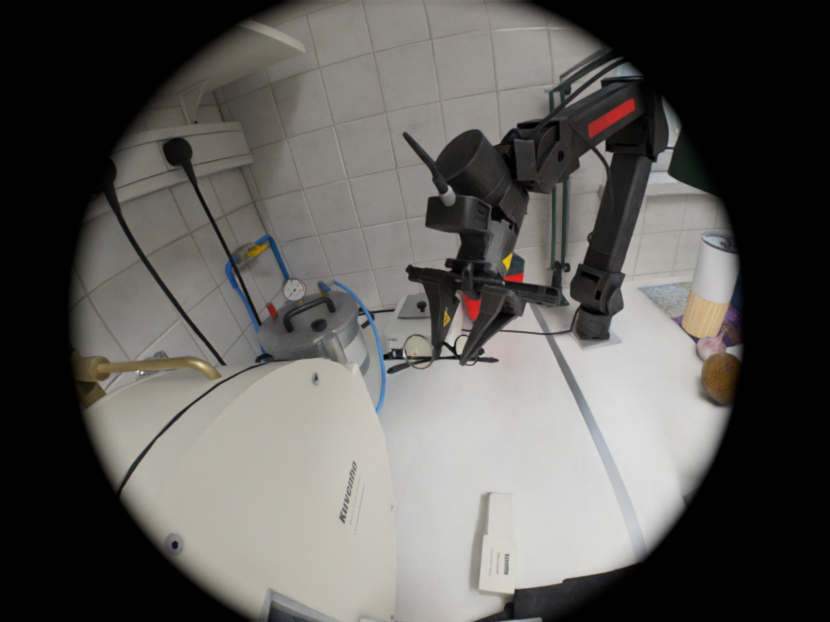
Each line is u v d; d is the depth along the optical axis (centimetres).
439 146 57.4
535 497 34.7
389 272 73.8
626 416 40.7
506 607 25.3
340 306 54.1
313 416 16.2
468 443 43.1
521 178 28.1
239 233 60.8
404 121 55.3
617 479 33.7
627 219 42.2
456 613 26.1
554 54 46.1
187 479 8.0
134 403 11.4
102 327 31.7
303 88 52.9
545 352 55.5
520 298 28.2
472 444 42.8
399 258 71.5
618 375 47.2
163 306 41.5
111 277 33.5
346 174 61.9
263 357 56.3
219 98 54.1
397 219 66.3
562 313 64.4
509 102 51.8
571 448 38.9
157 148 36.0
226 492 9.4
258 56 41.5
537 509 33.4
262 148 59.6
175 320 43.5
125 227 30.0
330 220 67.7
